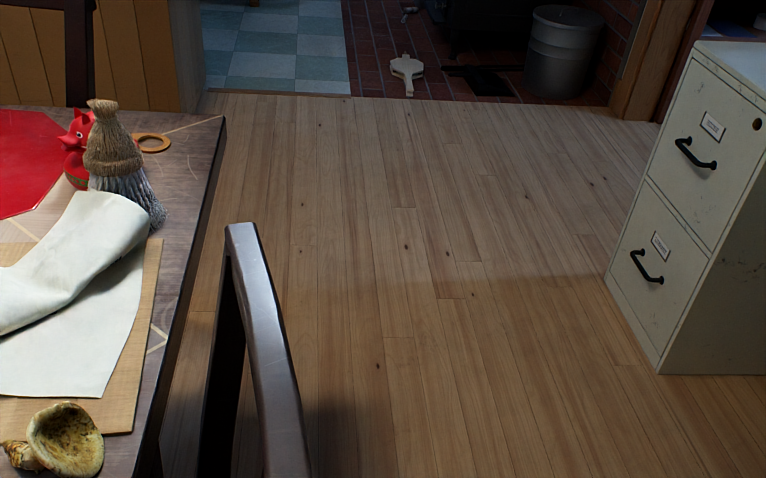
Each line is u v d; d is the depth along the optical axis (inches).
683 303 60.43
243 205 83.04
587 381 63.31
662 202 64.28
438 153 98.69
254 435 55.16
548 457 55.80
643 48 106.72
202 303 67.74
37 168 30.97
